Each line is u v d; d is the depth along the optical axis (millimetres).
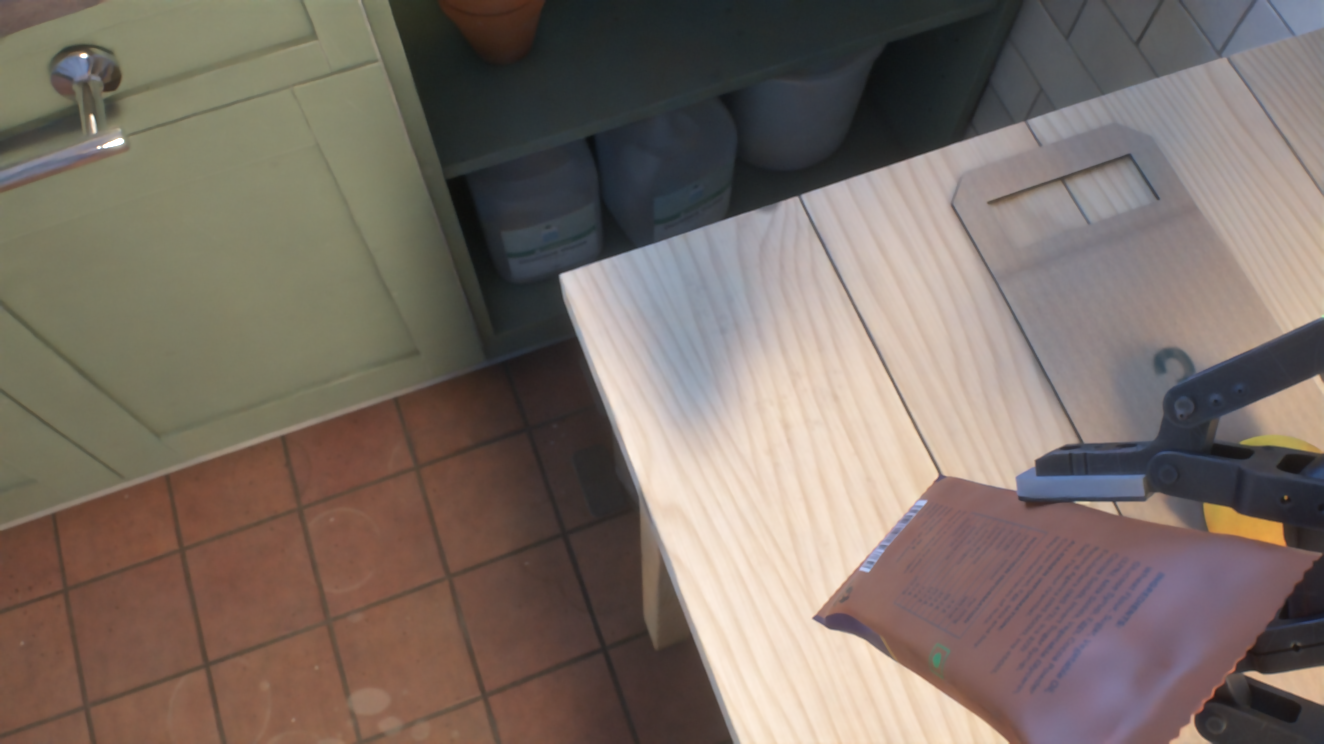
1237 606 235
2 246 850
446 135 1030
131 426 1162
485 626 1350
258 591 1368
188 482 1426
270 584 1372
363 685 1321
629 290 552
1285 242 565
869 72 1321
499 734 1300
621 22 1086
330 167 905
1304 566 228
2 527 1391
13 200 800
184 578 1374
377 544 1393
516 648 1340
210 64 768
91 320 982
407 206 992
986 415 524
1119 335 539
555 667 1333
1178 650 237
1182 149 588
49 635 1342
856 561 495
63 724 1298
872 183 578
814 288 552
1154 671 237
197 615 1357
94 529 1399
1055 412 525
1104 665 244
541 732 1300
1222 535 248
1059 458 307
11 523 1390
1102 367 532
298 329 1127
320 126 856
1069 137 587
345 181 928
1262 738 276
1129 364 532
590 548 1391
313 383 1242
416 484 1425
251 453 1442
